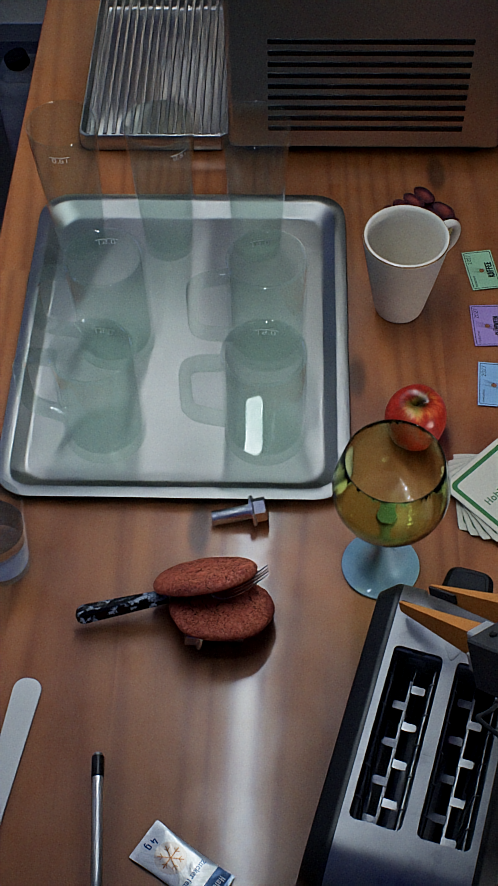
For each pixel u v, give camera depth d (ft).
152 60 5.532
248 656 3.869
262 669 3.843
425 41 4.663
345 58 4.743
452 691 3.352
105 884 3.476
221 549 4.091
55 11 5.769
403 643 3.242
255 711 3.764
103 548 4.102
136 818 3.582
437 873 2.903
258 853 3.518
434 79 4.811
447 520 4.139
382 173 5.102
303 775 3.646
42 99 5.409
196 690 3.807
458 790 3.502
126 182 5.099
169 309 4.693
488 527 4.090
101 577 4.040
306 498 4.145
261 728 3.732
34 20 6.635
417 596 3.337
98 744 3.713
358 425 4.370
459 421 4.372
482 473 4.205
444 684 3.174
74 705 3.786
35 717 3.766
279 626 3.926
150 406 4.432
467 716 3.509
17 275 4.812
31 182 5.110
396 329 4.620
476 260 4.809
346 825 2.971
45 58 5.571
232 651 3.880
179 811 3.591
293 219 4.954
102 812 3.560
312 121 4.999
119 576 4.040
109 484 4.207
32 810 3.601
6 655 3.886
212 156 5.179
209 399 4.445
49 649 3.895
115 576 4.041
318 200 4.953
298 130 5.033
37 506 4.201
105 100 5.381
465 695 3.351
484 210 4.968
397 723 3.682
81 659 3.874
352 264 4.812
